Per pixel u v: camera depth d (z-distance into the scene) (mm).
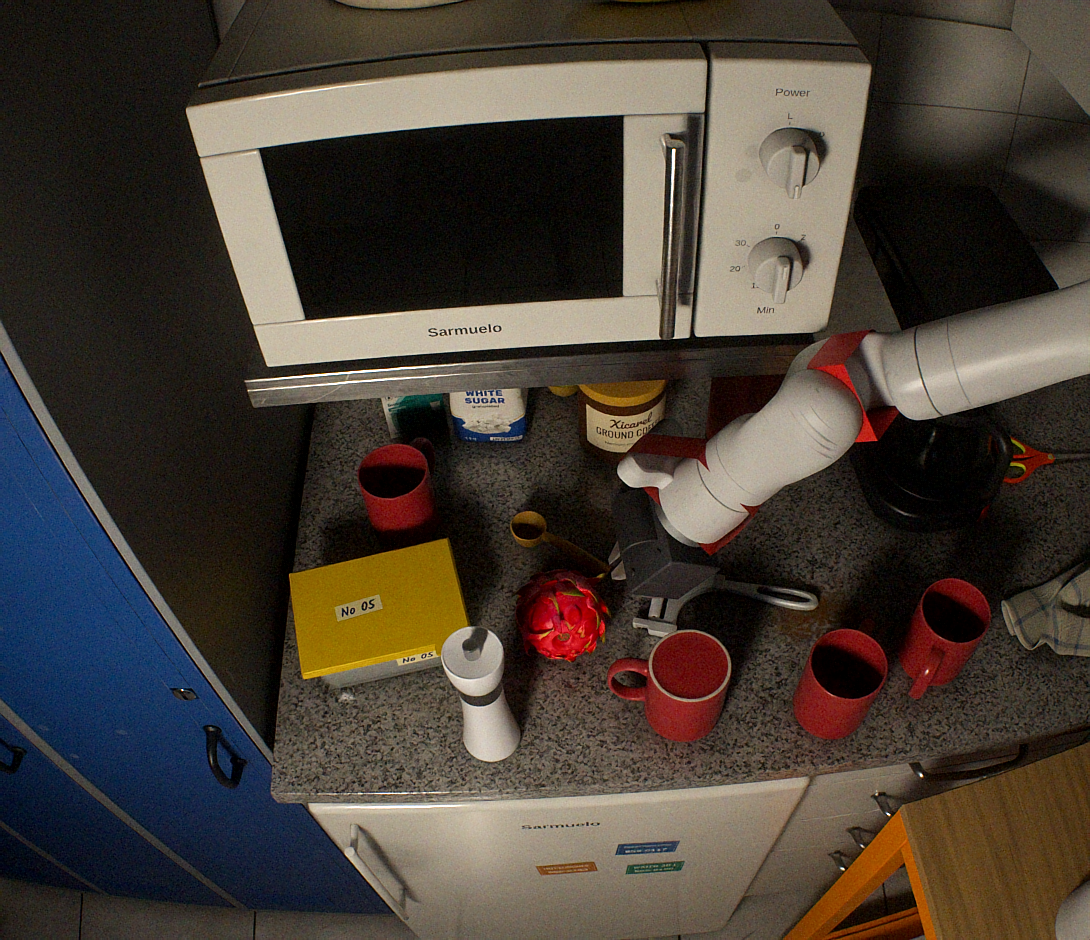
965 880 838
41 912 1690
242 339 1021
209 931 1690
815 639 1042
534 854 1144
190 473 849
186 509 833
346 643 994
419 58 595
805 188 659
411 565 1051
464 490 1194
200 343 887
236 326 1000
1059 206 1107
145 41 716
